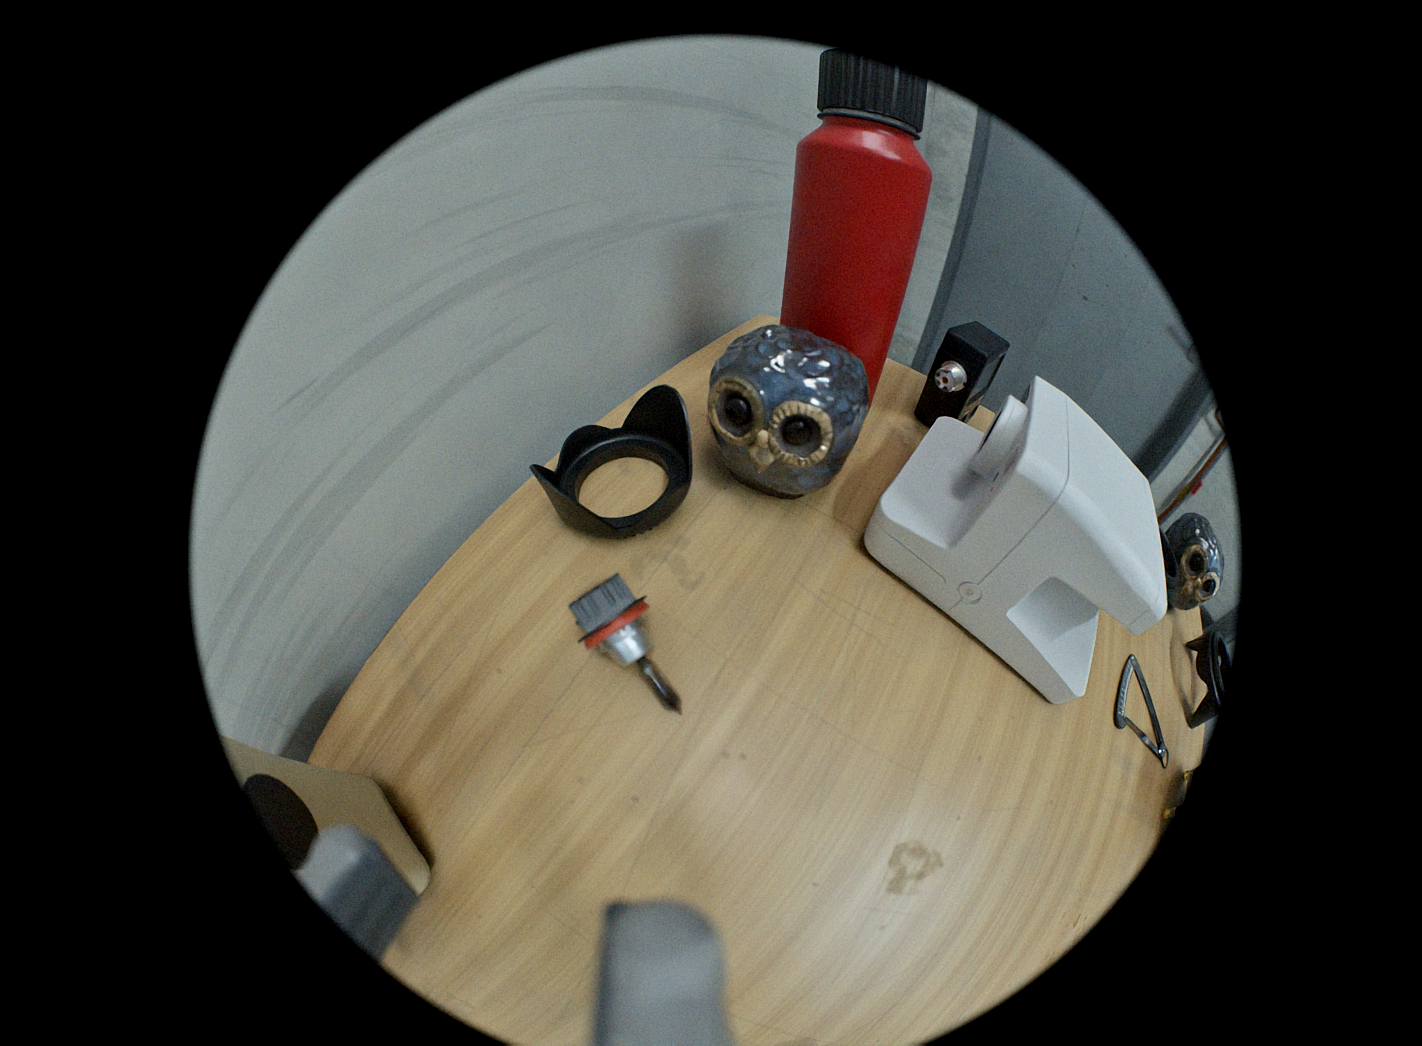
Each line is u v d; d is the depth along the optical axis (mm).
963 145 380
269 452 70
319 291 57
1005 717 135
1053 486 89
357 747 119
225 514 55
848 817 119
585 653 155
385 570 156
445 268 103
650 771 130
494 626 160
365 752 119
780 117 166
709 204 202
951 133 366
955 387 184
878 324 162
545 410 211
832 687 148
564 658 153
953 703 141
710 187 189
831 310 160
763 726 140
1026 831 103
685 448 193
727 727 140
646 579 173
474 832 109
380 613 162
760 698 146
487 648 154
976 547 126
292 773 56
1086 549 88
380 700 135
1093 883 71
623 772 130
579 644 157
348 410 101
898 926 90
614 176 133
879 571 176
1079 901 68
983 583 132
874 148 80
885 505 155
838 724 139
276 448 73
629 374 257
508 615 163
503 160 82
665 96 100
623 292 203
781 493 192
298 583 104
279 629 96
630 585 172
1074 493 85
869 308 153
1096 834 89
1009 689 142
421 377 128
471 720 136
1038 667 129
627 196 150
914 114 61
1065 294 588
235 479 56
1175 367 396
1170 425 521
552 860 108
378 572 152
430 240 87
